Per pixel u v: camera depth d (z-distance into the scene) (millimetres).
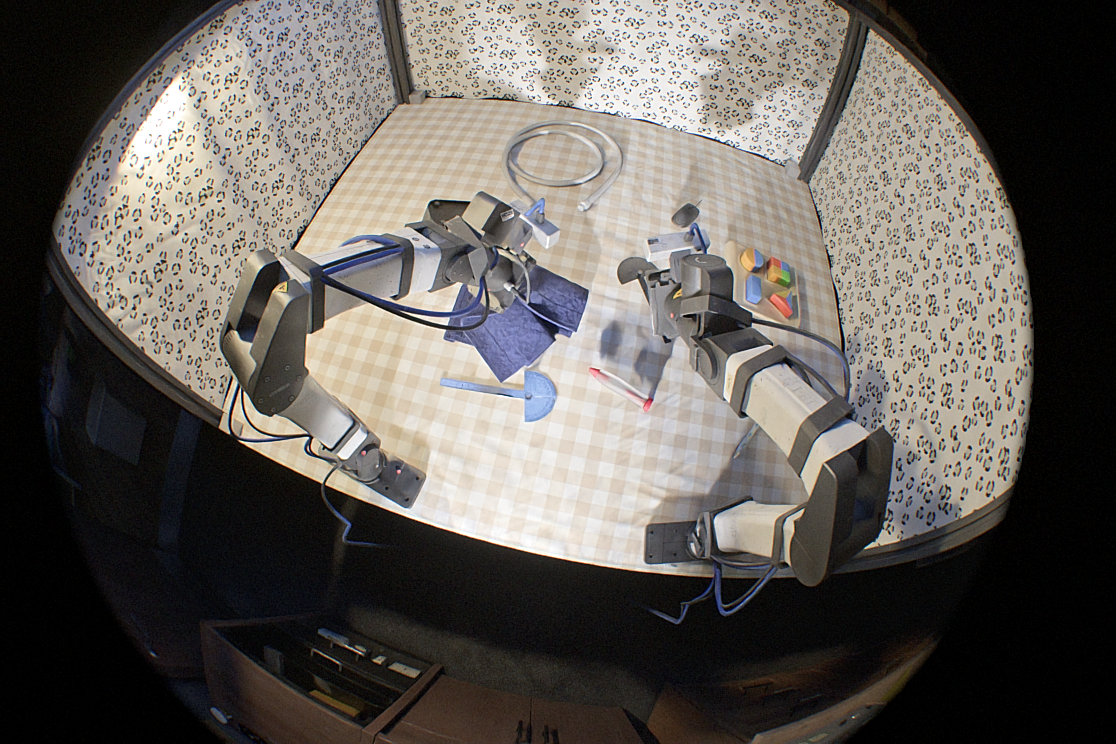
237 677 501
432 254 450
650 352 766
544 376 747
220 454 1551
